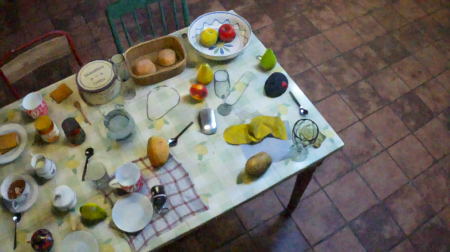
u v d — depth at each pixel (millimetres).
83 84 1454
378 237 2000
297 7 2950
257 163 1306
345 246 1978
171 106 1515
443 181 2169
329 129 1461
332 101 2475
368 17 2908
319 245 1983
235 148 1418
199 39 1671
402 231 2017
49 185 1331
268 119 1480
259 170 1313
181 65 1541
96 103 1505
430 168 2217
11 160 1360
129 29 2820
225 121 1479
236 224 2048
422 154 2268
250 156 1400
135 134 1447
